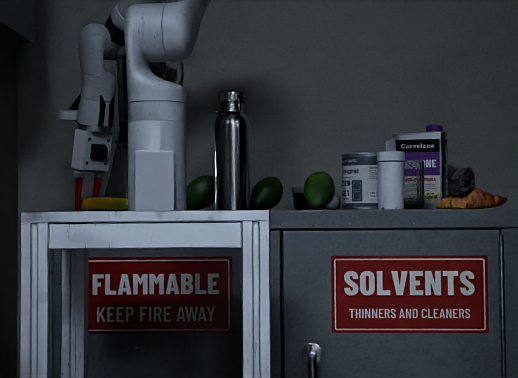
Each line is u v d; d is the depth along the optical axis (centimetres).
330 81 261.4
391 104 260.5
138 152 169.3
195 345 215.0
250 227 155.9
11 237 258.4
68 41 264.5
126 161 242.0
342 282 214.0
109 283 216.1
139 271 215.9
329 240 214.4
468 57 260.0
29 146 264.2
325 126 261.1
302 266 214.5
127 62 170.7
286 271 214.6
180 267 215.6
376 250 213.9
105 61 264.0
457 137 259.6
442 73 260.2
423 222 213.5
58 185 263.6
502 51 259.7
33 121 264.3
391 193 217.3
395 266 213.7
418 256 213.5
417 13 260.9
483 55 259.9
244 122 223.3
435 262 213.3
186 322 215.2
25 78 264.7
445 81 260.1
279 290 214.6
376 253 213.9
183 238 156.1
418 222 213.5
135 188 169.2
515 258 212.7
